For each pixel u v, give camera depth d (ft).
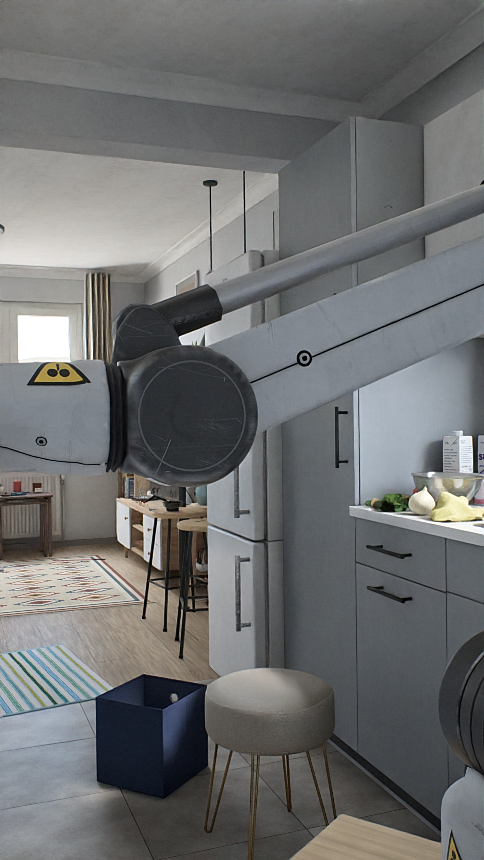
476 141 7.862
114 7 9.026
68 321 25.112
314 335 1.202
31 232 19.738
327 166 8.946
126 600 17.213
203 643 13.902
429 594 7.168
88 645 13.870
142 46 9.978
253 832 6.847
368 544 8.198
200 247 20.020
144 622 15.393
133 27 9.492
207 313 1.260
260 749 6.746
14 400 0.969
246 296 1.286
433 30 9.660
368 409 8.514
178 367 1.013
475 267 1.290
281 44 9.972
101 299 24.519
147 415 1.001
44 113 10.409
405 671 7.566
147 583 15.605
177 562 18.280
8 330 24.482
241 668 10.797
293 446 9.940
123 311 1.231
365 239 1.351
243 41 9.880
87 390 0.999
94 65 10.396
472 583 6.576
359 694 8.427
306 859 2.150
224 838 7.436
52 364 1.018
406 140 8.666
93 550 23.991
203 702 8.890
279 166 11.877
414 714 7.430
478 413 9.000
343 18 9.341
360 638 8.388
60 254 22.393
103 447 1.007
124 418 1.016
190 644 13.850
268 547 10.394
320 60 10.433
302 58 10.368
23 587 18.696
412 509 7.570
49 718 10.489
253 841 6.831
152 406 1.003
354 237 1.350
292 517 10.002
